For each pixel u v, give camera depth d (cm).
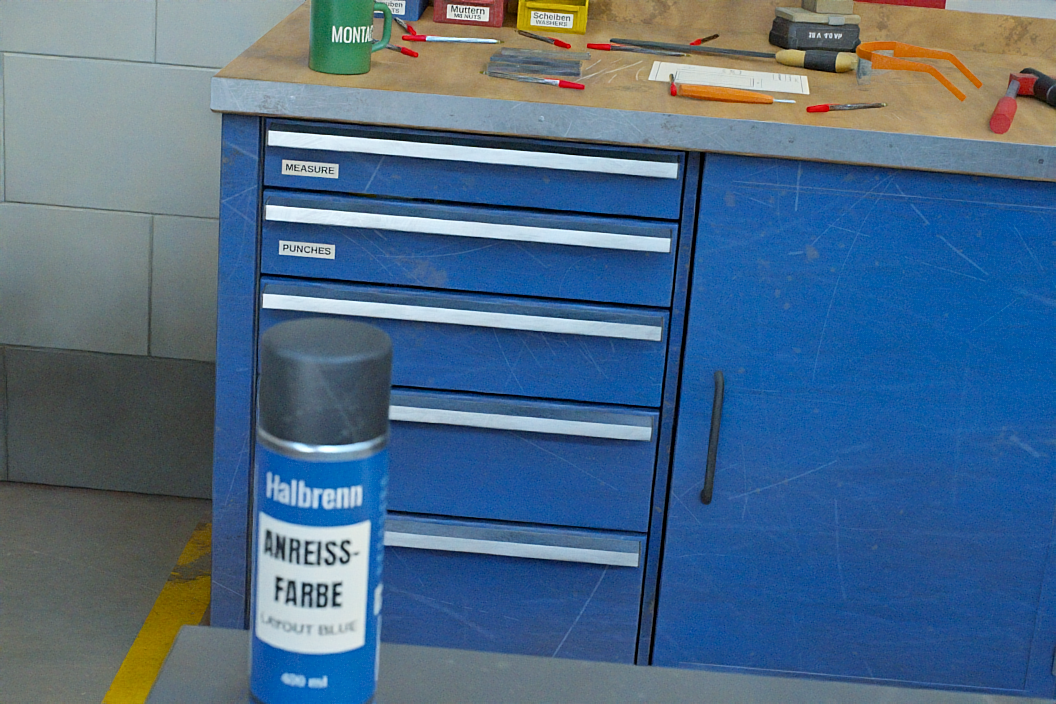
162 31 304.0
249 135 234.6
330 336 91.4
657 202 233.5
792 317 236.9
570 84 235.8
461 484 246.0
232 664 103.8
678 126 227.1
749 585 248.3
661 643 251.4
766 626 250.0
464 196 234.4
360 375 89.8
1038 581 246.3
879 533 245.2
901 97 250.1
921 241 233.2
